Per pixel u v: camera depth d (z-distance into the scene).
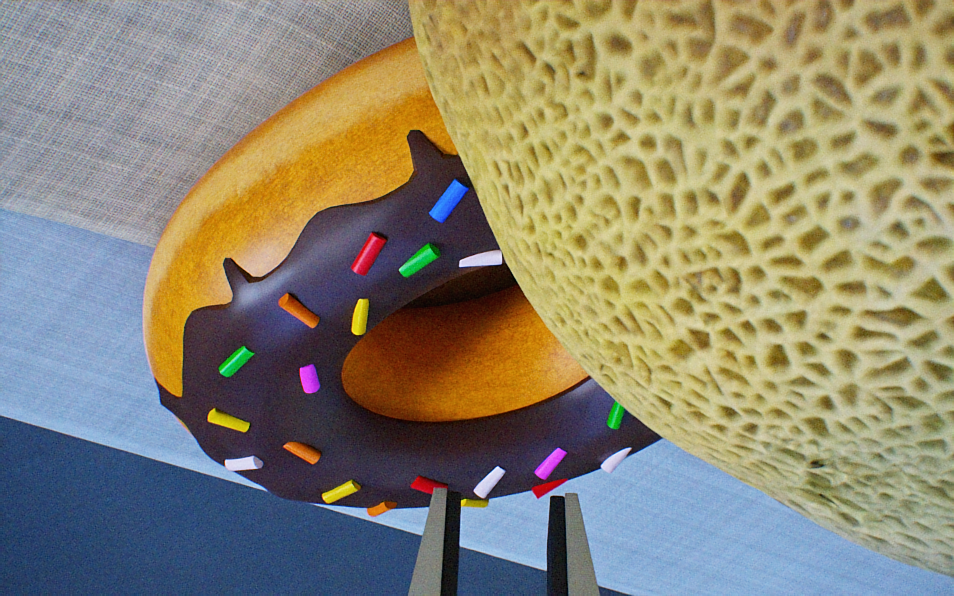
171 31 0.258
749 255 0.140
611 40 0.142
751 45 0.131
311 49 0.266
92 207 0.280
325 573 2.038
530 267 0.173
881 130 0.126
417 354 0.295
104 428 0.324
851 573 0.432
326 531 1.974
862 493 0.161
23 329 0.299
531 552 0.391
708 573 0.416
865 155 0.128
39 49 0.255
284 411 0.272
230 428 0.274
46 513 1.830
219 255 0.256
